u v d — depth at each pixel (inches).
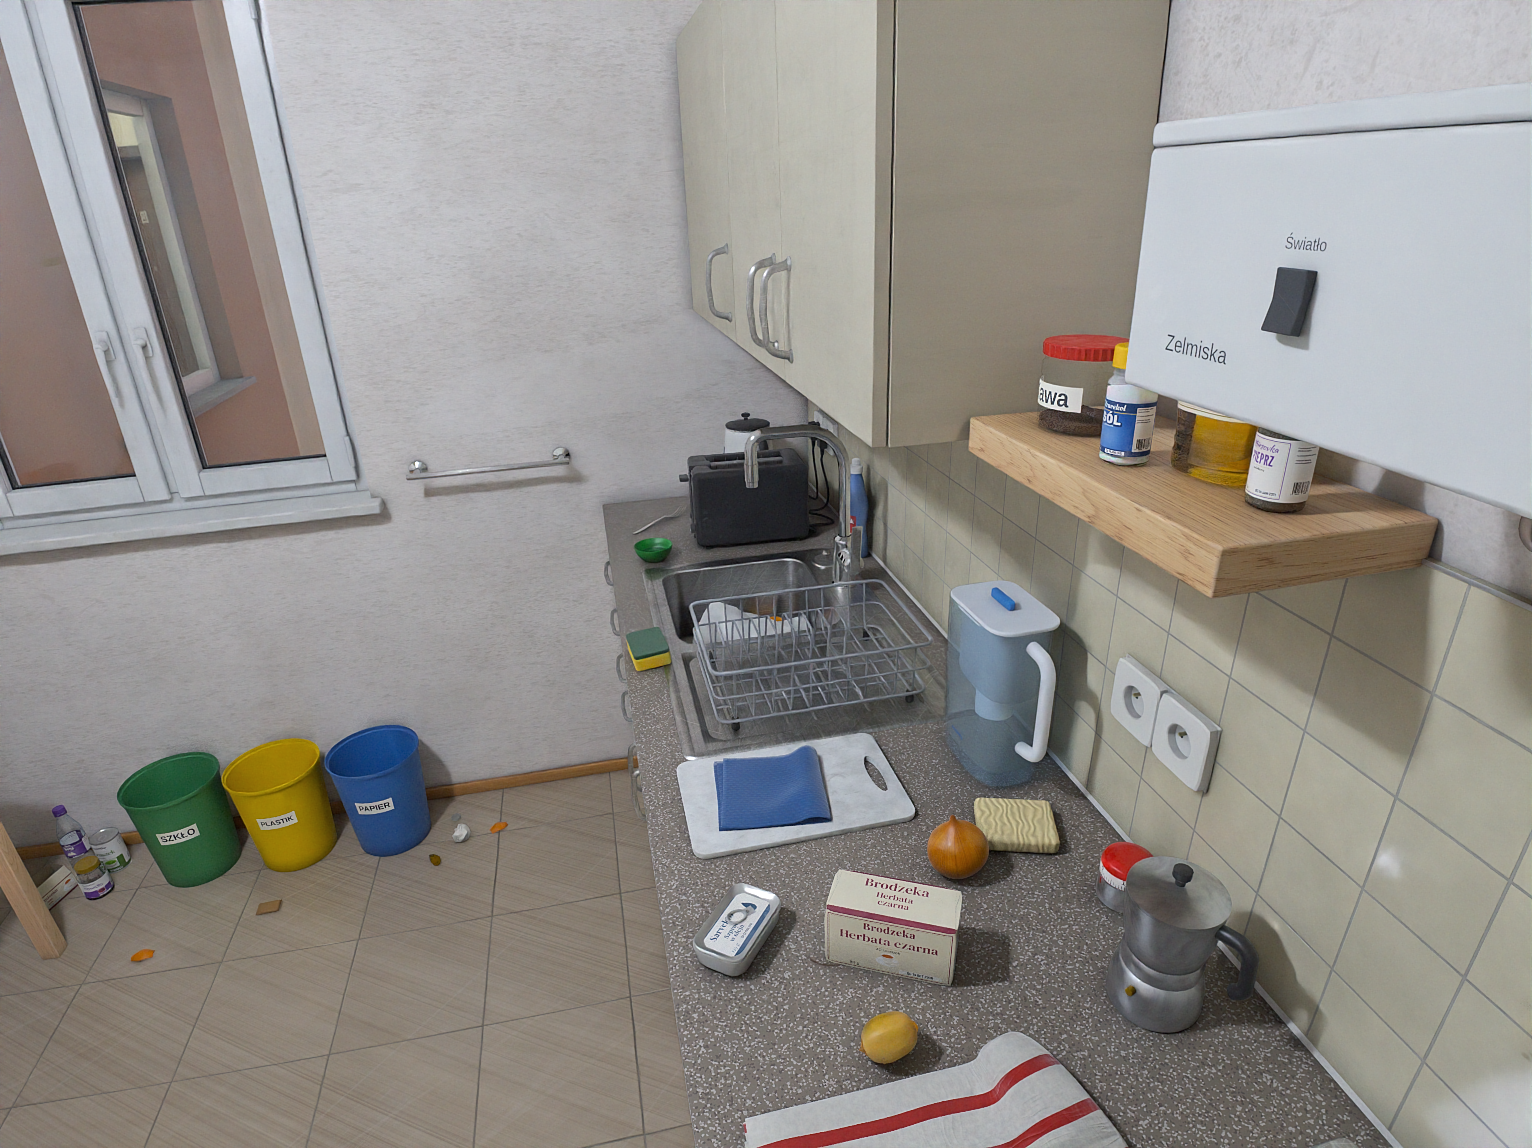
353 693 94.30
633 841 93.98
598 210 80.27
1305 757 29.73
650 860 91.15
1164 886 30.77
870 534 76.20
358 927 83.24
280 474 85.14
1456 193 11.23
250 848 94.15
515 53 73.46
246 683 90.96
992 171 32.74
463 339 82.16
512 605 94.45
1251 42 28.20
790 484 76.96
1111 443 28.99
